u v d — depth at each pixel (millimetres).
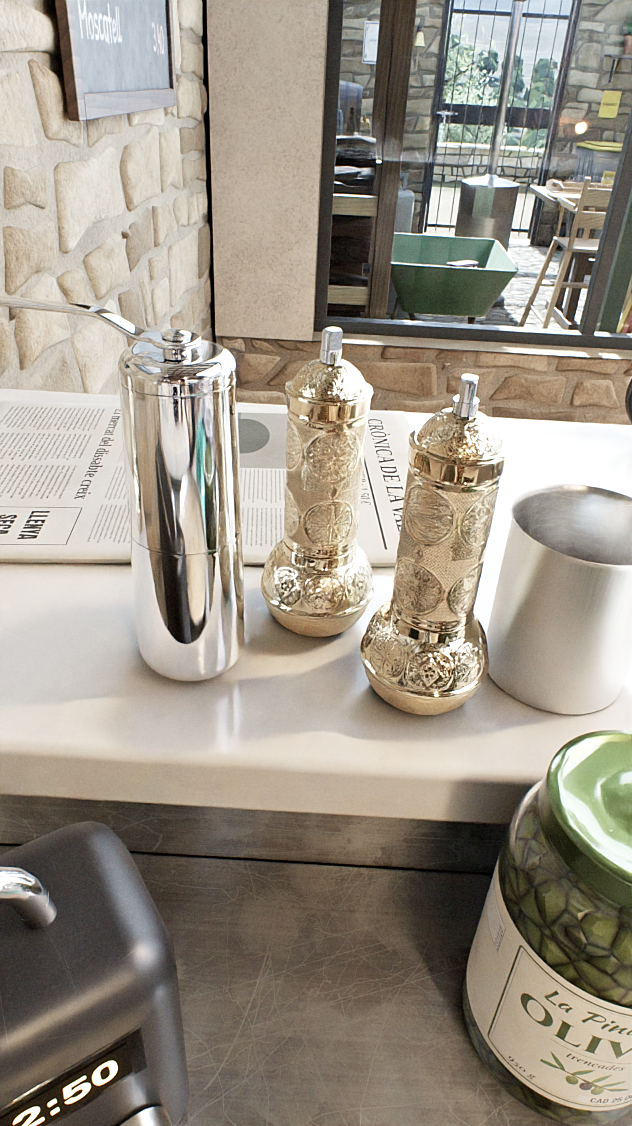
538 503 415
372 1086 365
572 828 286
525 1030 330
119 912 272
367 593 436
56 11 900
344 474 390
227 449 343
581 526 426
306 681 416
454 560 343
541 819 304
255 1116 352
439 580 349
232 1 1835
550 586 366
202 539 355
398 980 408
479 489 324
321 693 408
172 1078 301
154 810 444
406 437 694
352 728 388
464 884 459
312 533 408
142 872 455
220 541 362
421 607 360
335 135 2070
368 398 375
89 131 1090
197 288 2030
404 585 362
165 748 370
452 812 381
